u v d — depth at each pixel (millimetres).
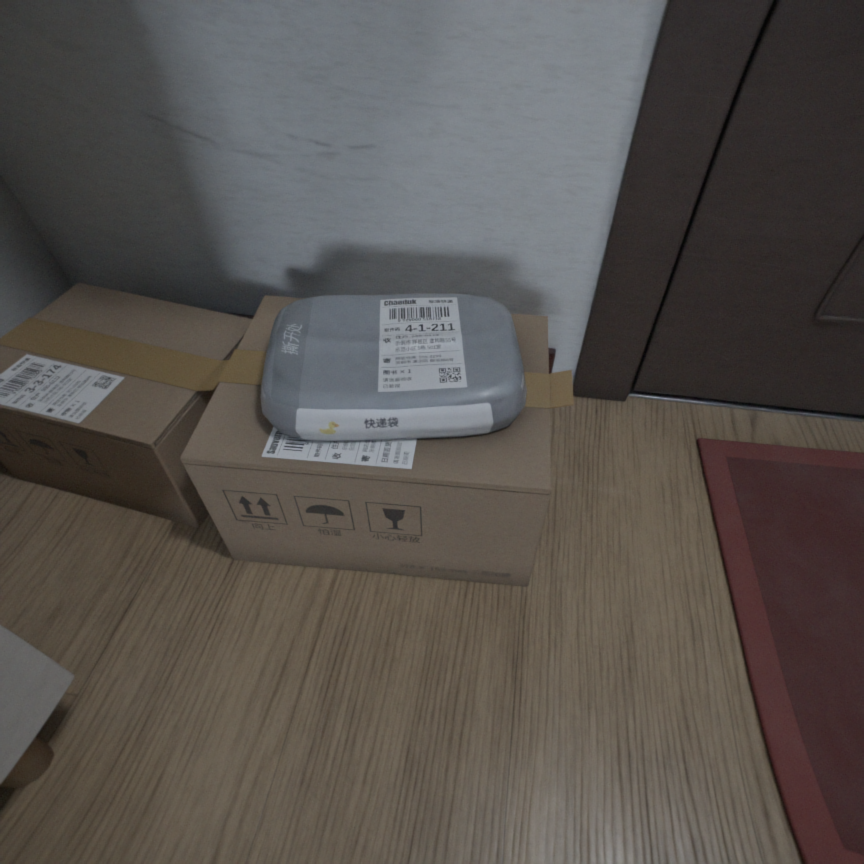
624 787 504
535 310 734
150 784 501
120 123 636
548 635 591
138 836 481
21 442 630
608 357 758
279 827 482
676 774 512
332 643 581
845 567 640
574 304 719
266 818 485
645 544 663
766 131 552
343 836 478
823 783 507
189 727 529
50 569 630
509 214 646
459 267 704
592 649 582
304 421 496
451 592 619
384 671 564
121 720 533
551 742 526
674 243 631
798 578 630
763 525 673
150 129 635
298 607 605
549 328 751
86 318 678
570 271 687
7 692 395
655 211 608
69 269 796
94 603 605
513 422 542
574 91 548
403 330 553
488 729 532
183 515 651
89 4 566
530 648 581
